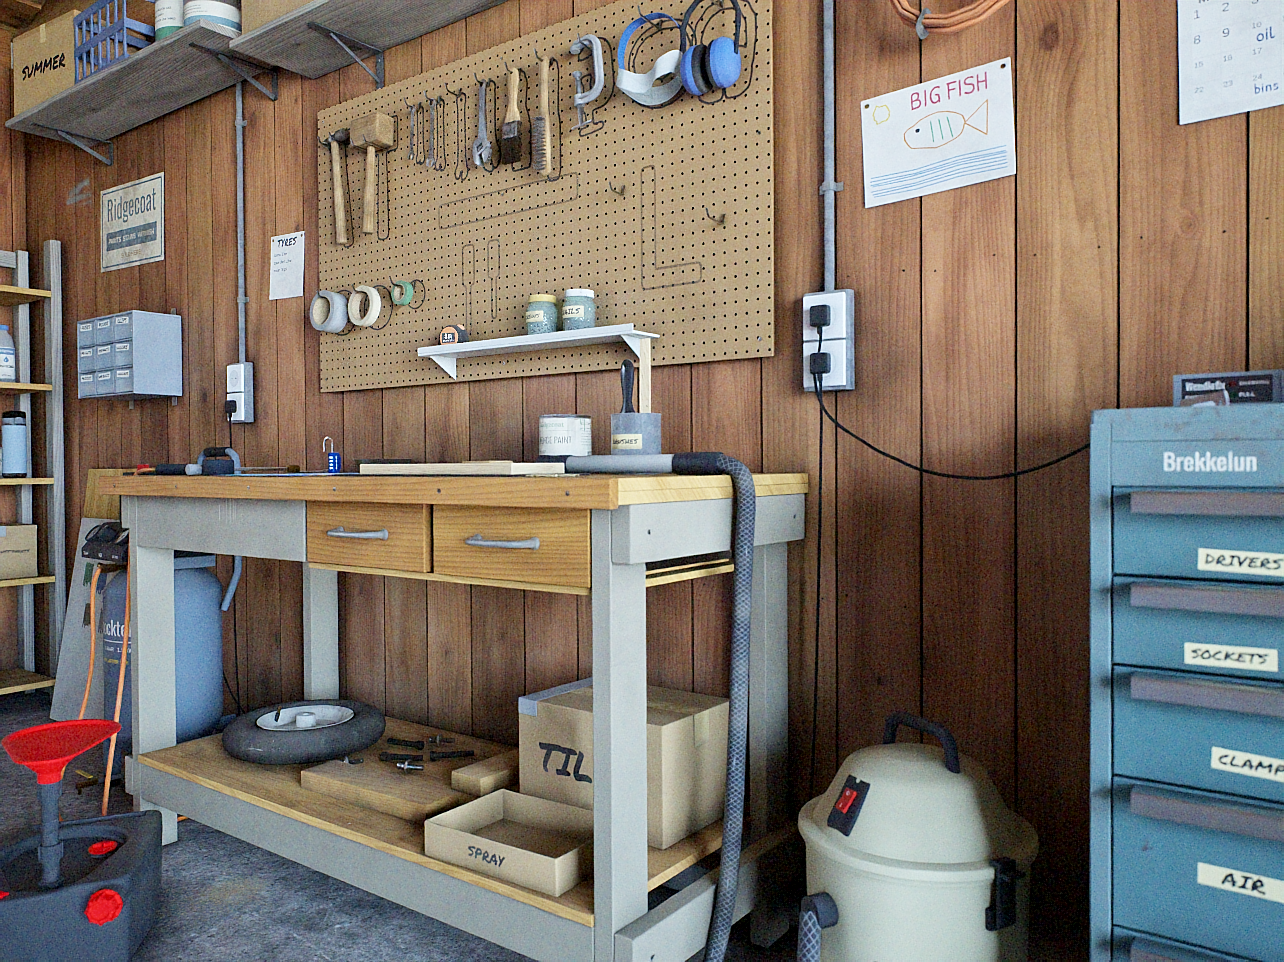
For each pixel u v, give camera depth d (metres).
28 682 3.645
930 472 1.630
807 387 1.820
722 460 1.628
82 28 3.036
